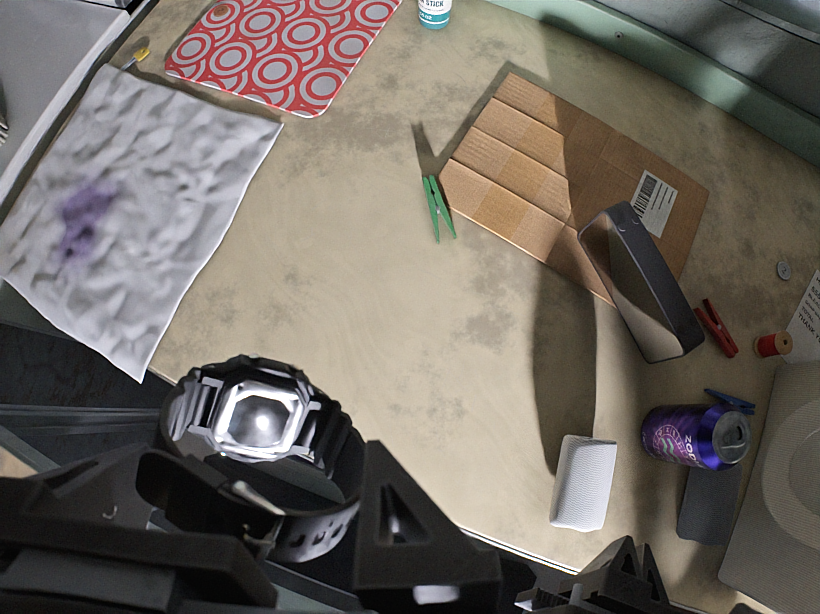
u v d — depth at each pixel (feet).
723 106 1.669
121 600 0.207
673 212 1.564
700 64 1.546
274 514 0.340
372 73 1.721
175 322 1.509
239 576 0.230
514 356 1.471
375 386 1.456
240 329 1.501
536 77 1.713
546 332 1.486
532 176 1.596
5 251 1.578
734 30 1.367
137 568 0.226
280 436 0.524
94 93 1.730
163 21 1.837
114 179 1.631
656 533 1.328
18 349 4.473
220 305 1.520
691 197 1.578
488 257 1.545
